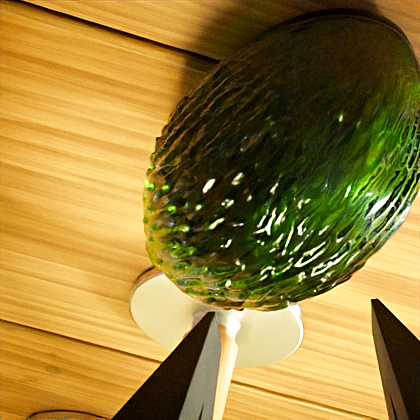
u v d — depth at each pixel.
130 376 0.387
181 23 0.235
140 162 0.280
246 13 0.229
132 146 0.275
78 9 0.236
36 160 0.286
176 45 0.242
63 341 0.373
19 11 0.241
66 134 0.275
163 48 0.245
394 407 0.156
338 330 0.336
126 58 0.247
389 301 0.317
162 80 0.252
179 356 0.159
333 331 0.337
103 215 0.303
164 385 0.152
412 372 0.150
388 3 0.221
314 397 0.378
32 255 0.328
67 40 0.245
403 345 0.157
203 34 0.237
